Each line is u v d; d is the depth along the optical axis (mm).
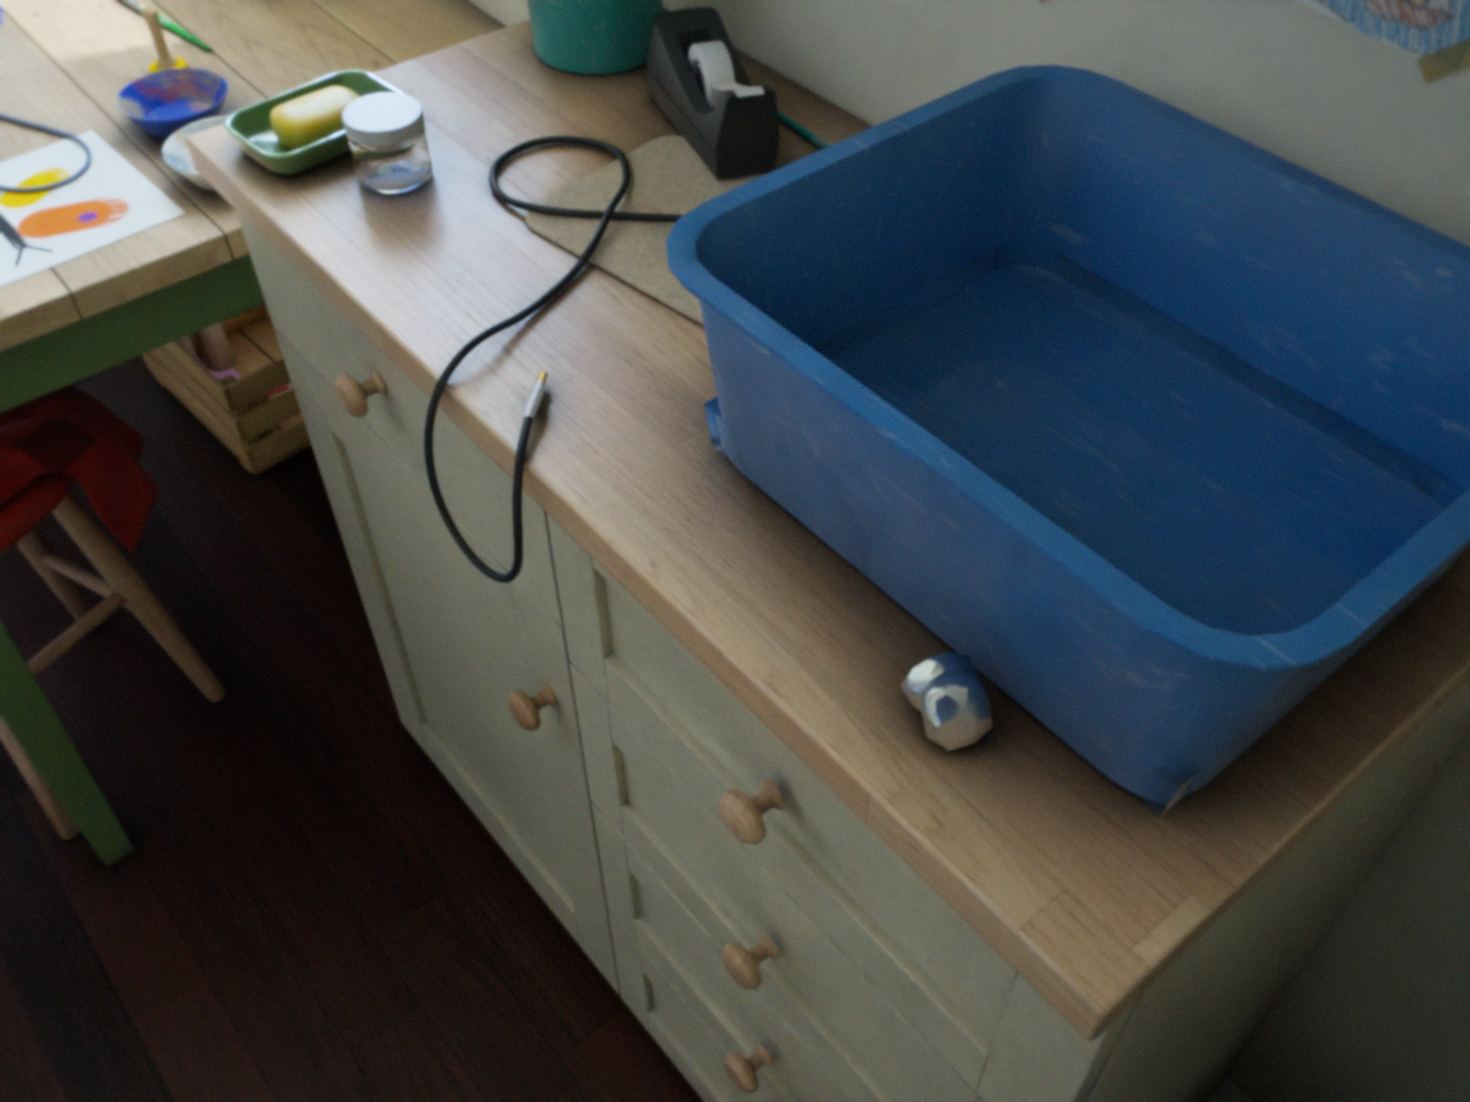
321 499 1951
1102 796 600
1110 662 544
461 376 804
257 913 1494
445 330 835
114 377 2143
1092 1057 598
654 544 707
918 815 593
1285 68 729
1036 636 580
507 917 1491
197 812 1584
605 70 1062
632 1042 1394
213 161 973
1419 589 654
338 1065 1376
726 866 902
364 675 1727
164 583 1836
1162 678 523
